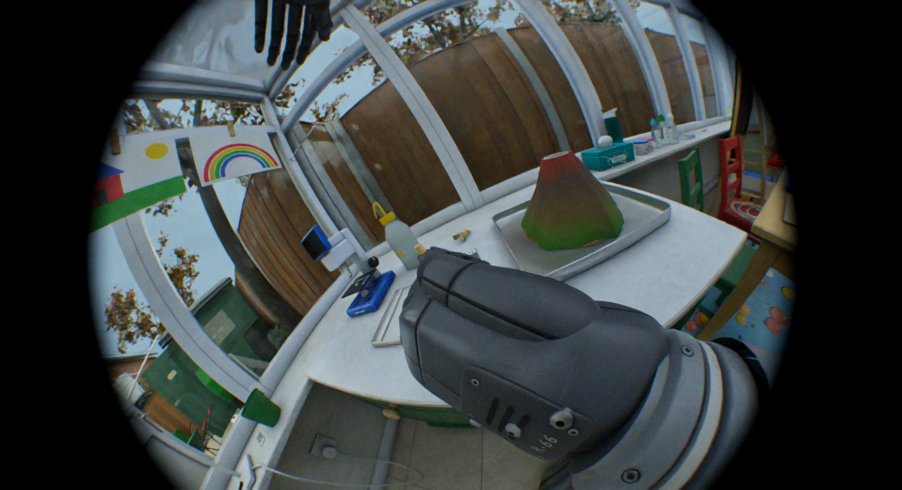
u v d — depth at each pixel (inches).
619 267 5.02
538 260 8.73
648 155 10.35
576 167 6.96
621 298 4.07
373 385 6.78
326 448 8.69
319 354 11.64
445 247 18.00
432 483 9.51
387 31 11.17
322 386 15.25
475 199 27.17
